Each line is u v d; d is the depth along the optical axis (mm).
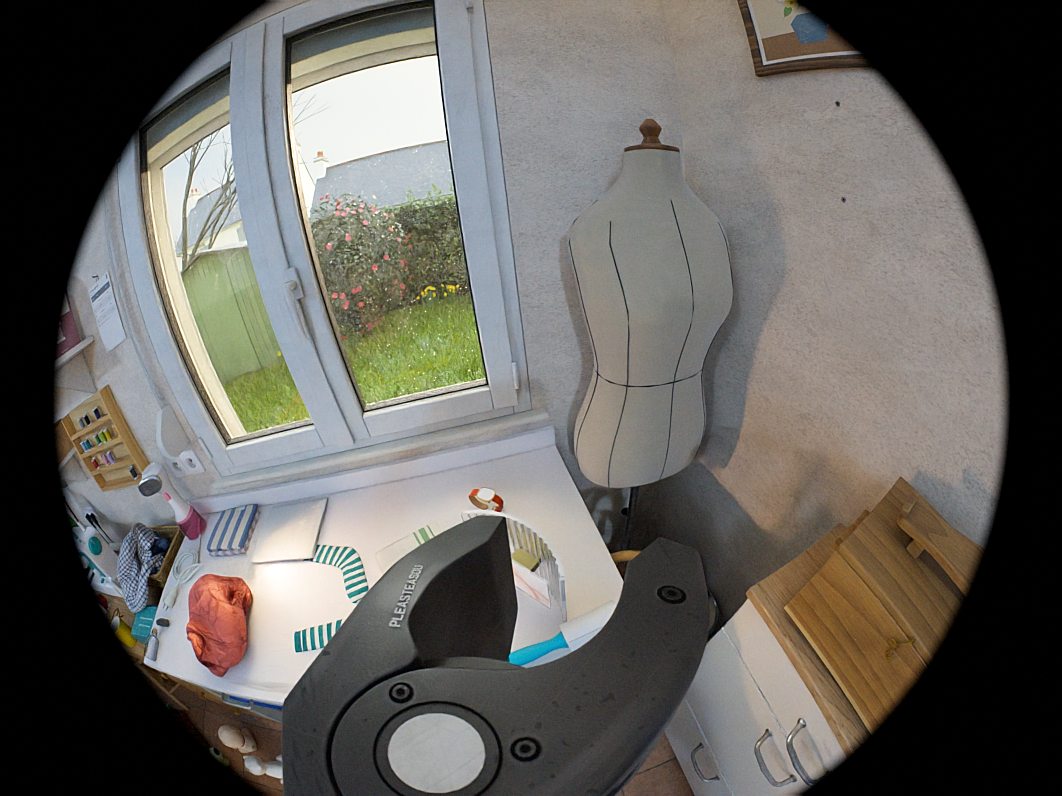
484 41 427
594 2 393
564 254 714
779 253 493
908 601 153
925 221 187
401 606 74
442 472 901
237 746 483
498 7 379
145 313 451
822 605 264
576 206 663
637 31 448
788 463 579
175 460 660
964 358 180
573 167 617
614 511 1238
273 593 563
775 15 196
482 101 504
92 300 342
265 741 622
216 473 736
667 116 582
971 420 174
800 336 499
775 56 267
